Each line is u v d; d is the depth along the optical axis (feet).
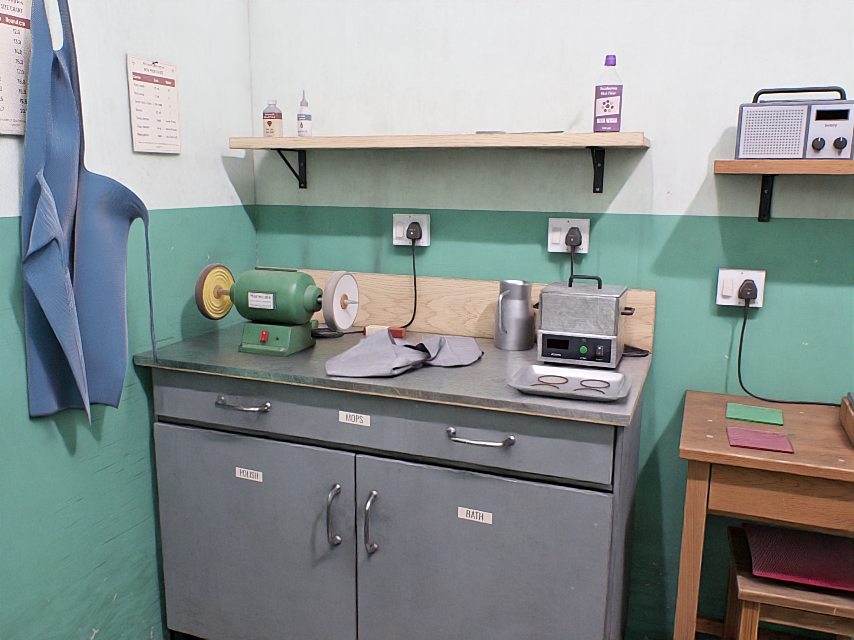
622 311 5.569
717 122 5.616
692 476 4.818
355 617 5.586
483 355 5.823
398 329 6.527
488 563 5.080
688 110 5.675
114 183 5.093
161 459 6.012
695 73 5.610
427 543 5.230
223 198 6.776
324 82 6.748
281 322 5.945
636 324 6.052
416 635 5.409
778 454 4.631
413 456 5.206
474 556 5.110
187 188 6.299
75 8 5.067
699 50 5.571
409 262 6.767
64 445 5.281
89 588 5.615
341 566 5.544
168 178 6.069
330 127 6.809
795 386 5.756
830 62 5.277
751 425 5.177
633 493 5.969
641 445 6.288
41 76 4.611
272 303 5.775
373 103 6.611
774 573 4.959
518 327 6.041
